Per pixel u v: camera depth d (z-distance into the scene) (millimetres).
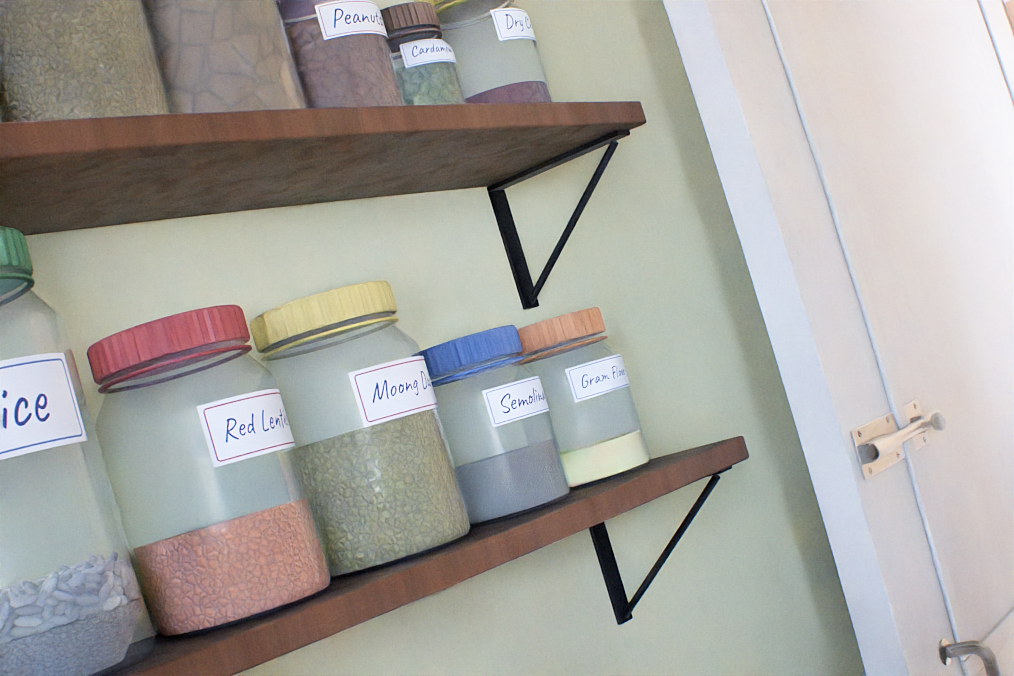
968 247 1366
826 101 1176
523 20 1023
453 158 977
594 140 1068
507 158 1039
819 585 1378
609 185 1273
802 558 1366
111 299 840
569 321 999
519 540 836
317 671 887
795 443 1409
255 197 903
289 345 824
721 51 1045
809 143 1121
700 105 1062
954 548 1150
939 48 1470
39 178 688
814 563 1381
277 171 848
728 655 1231
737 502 1302
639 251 1282
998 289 1408
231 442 719
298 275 962
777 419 1394
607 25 1342
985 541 1209
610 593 1123
